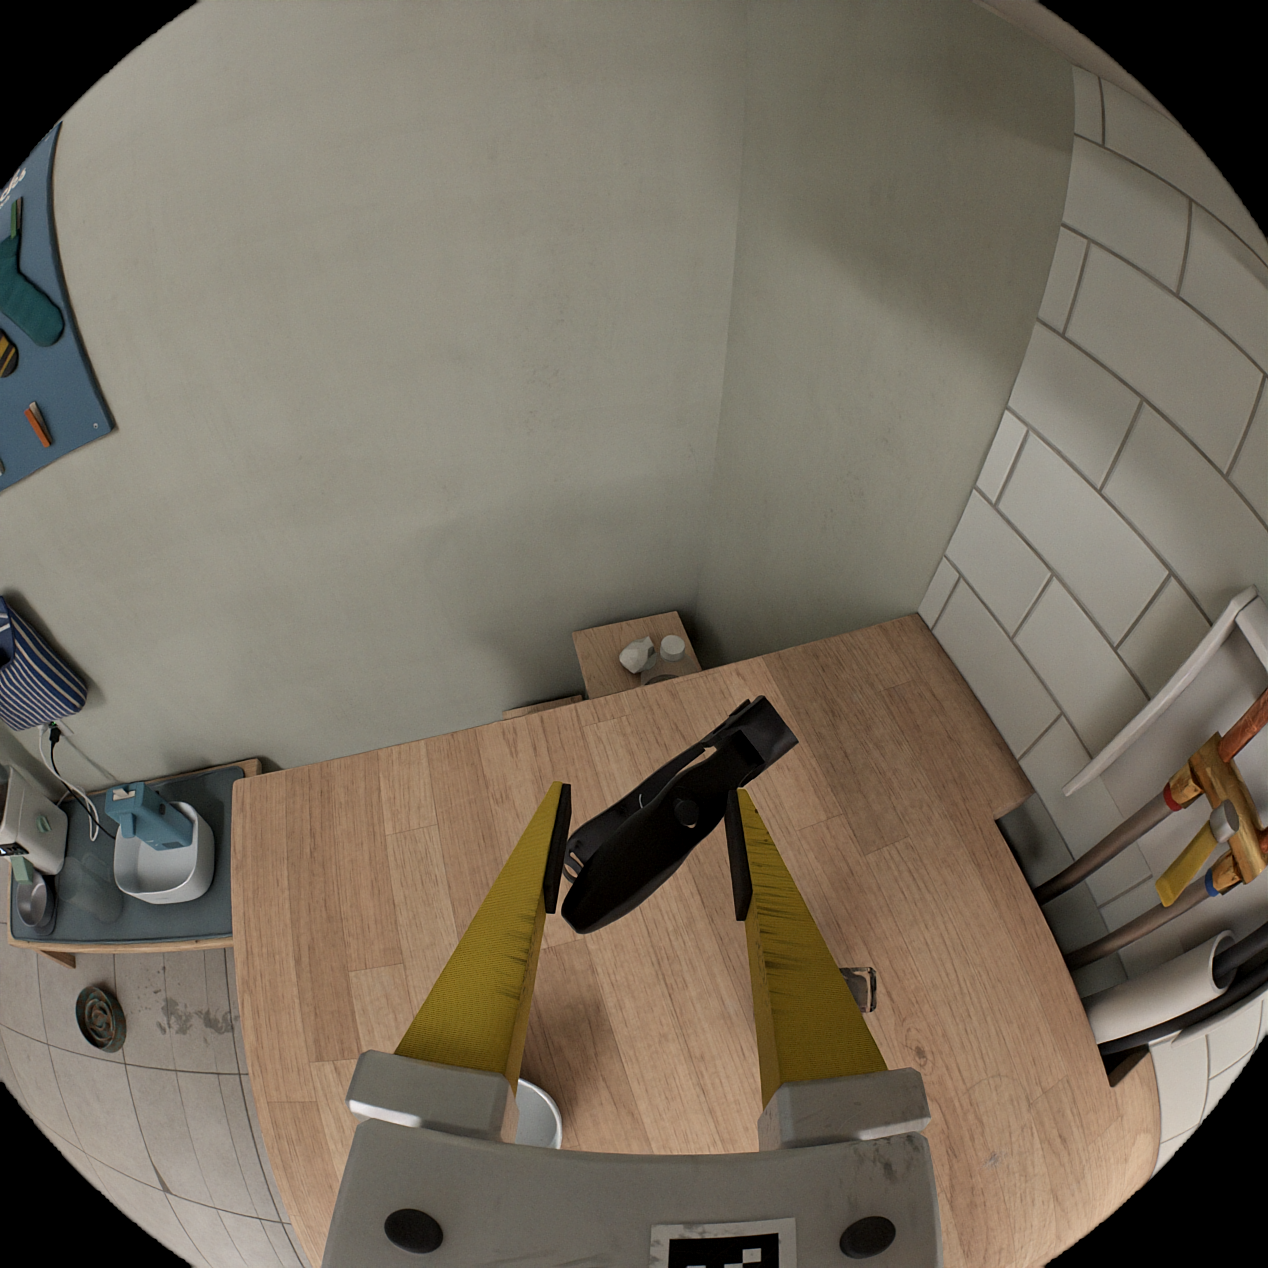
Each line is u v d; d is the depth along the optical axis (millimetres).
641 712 494
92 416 565
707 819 142
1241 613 190
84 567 732
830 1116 65
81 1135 605
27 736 919
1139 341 243
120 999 983
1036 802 439
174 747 1111
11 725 781
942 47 254
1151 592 291
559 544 1036
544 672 1292
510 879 113
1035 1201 201
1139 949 304
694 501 1050
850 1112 66
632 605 1212
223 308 567
